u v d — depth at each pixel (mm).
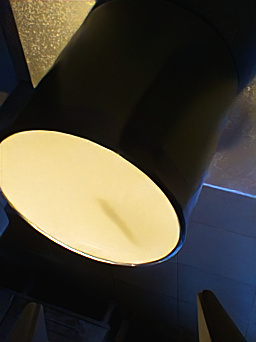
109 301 2727
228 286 2152
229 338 85
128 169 177
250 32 226
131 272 2406
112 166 179
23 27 278
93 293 2764
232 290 2164
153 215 192
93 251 233
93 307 2910
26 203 221
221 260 2026
